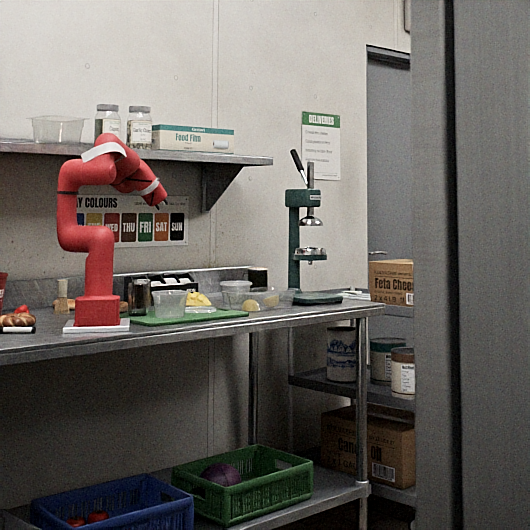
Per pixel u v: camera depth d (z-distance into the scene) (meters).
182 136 3.116
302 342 3.764
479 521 0.857
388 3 4.377
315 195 3.079
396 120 4.522
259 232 3.635
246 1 3.683
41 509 2.389
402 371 3.243
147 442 3.164
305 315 2.752
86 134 3.082
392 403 3.172
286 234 3.745
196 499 2.669
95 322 2.321
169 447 3.231
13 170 2.875
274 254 3.686
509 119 0.866
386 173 4.430
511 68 0.869
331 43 4.047
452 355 0.908
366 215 4.131
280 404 3.644
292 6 3.881
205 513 2.622
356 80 4.155
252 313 2.733
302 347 3.762
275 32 3.792
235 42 3.621
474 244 0.887
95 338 2.212
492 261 0.869
